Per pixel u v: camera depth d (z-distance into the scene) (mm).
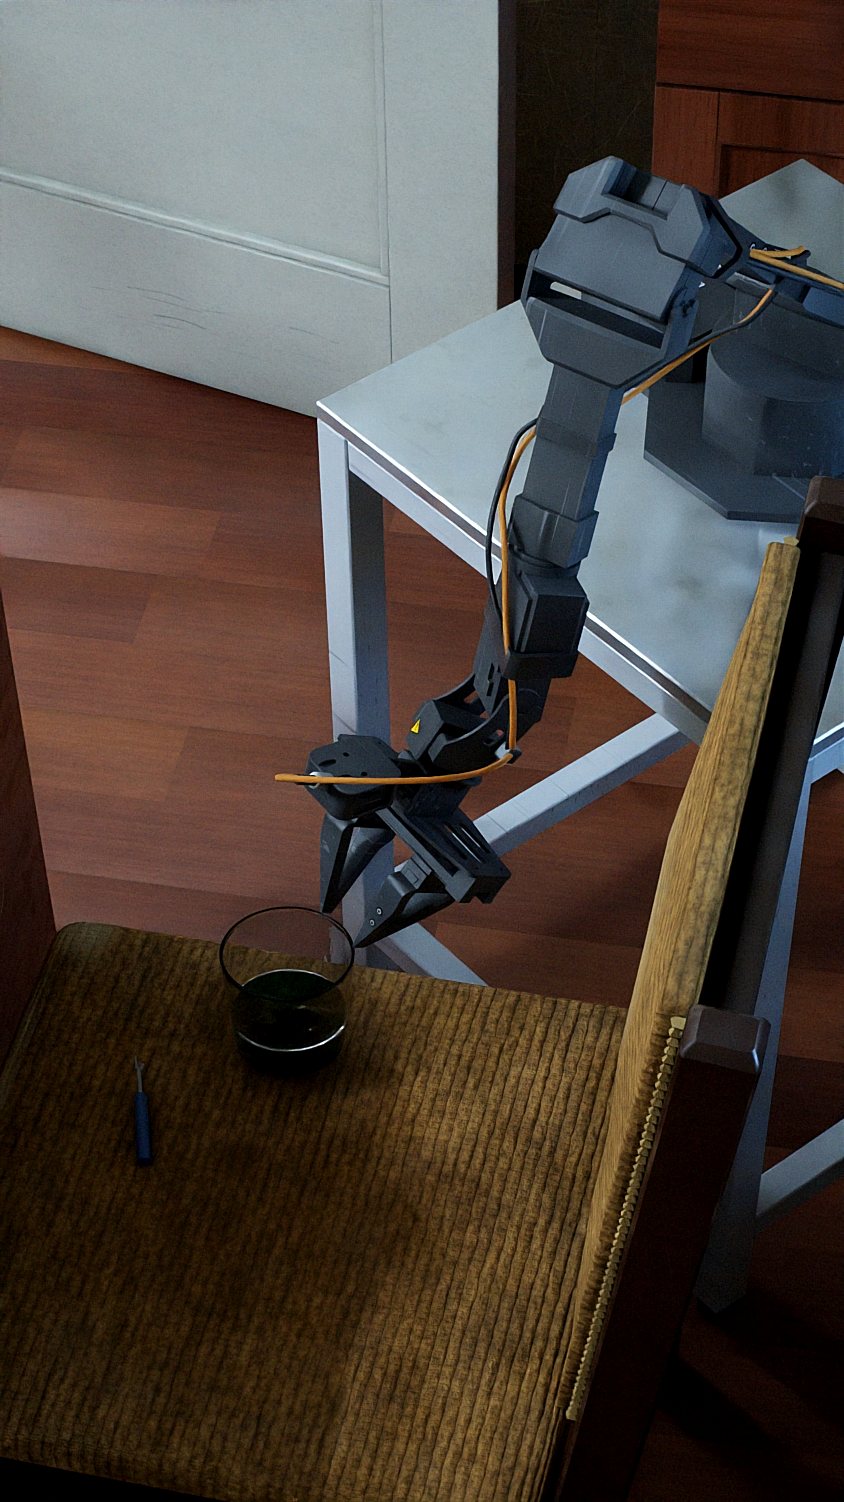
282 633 3156
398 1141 2151
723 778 1684
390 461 2271
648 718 2885
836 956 2862
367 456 2300
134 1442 2001
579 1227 2107
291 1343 2051
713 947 1631
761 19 2684
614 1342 1755
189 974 2261
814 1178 2536
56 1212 2121
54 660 3136
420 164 3041
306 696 3096
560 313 1937
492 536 2213
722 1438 2521
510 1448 1992
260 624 3165
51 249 3356
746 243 2013
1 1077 2206
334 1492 1976
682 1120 1581
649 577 2183
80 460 3338
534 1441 1996
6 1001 2396
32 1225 2115
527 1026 2222
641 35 3200
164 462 3333
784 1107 2748
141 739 3061
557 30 3215
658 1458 2510
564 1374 1865
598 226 1914
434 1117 2159
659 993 1633
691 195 1887
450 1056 2197
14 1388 2028
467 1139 2147
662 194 1915
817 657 1760
